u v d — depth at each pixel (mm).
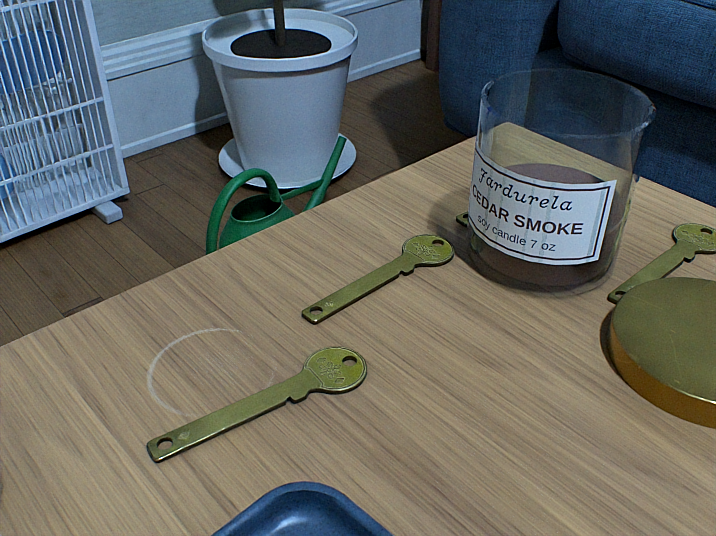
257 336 343
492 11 971
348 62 1238
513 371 325
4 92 1037
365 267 388
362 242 406
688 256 392
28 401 310
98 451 288
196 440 290
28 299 1049
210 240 959
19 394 313
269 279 379
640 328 328
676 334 325
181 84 1412
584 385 319
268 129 1232
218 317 354
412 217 427
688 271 386
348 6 1603
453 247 398
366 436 295
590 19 873
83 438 294
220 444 292
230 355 333
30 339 341
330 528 255
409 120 1532
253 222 986
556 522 264
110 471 281
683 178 899
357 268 387
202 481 277
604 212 339
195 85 1434
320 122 1249
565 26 912
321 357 328
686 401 297
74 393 313
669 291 349
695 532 260
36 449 289
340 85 1241
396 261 388
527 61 1005
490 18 977
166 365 328
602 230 346
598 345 339
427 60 1750
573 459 286
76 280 1086
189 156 1400
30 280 1085
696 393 296
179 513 266
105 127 1183
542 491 274
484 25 988
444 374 324
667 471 282
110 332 345
